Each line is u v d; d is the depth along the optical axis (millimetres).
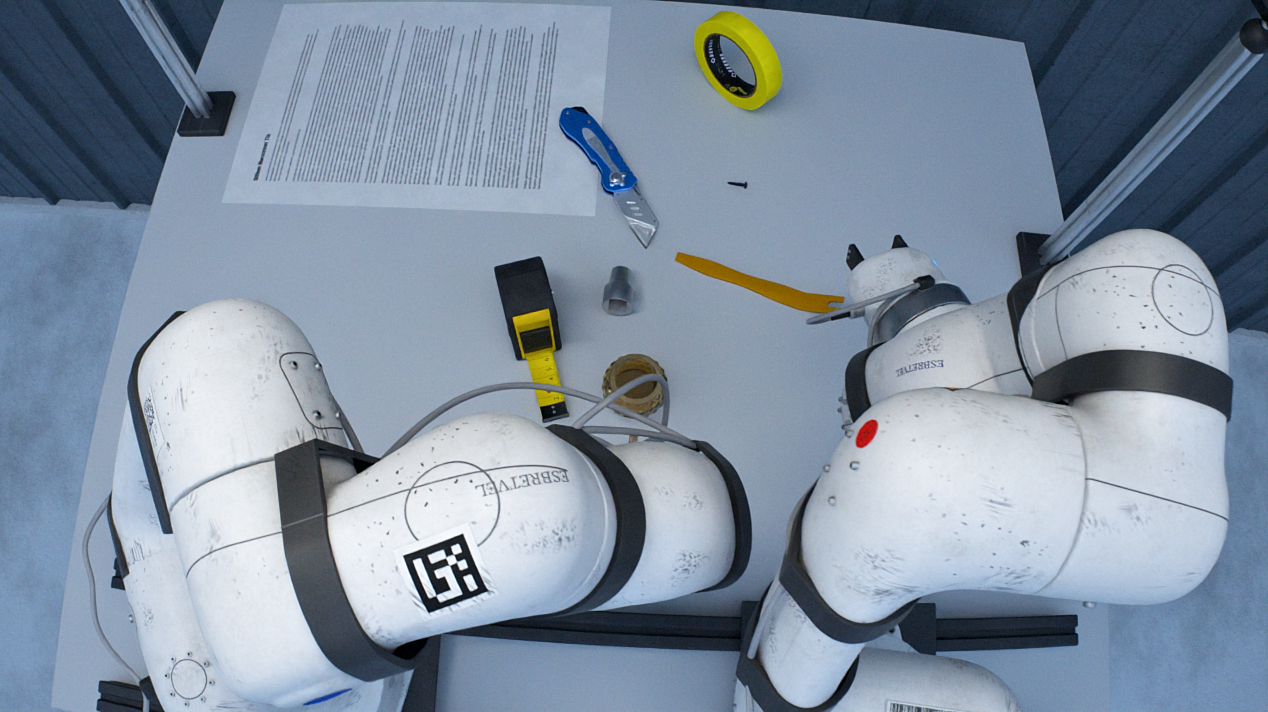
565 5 979
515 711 702
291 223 867
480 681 710
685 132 915
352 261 852
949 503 285
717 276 849
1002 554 287
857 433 320
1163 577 284
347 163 894
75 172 1699
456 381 808
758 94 875
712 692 711
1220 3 903
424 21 967
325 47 953
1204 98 561
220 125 898
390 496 278
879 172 904
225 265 848
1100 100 1144
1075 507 281
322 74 938
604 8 978
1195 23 949
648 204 881
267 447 297
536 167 895
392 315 831
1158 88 1088
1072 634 700
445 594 271
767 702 383
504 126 913
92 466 767
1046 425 295
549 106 924
